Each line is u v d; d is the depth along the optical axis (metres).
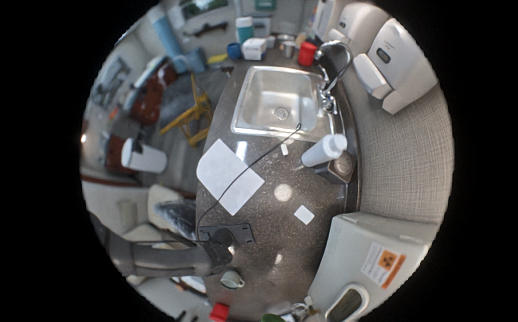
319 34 0.276
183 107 0.710
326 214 0.290
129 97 0.617
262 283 0.224
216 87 1.536
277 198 0.305
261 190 0.311
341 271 0.108
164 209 0.361
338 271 0.116
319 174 0.305
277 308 0.163
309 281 0.219
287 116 0.530
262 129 0.348
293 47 0.393
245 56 0.430
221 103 0.381
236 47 0.378
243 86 0.397
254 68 0.430
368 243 0.090
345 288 0.062
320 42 0.466
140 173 1.184
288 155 0.326
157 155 1.053
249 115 0.444
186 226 0.352
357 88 0.267
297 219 0.290
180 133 1.345
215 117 0.367
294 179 0.318
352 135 0.306
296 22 0.805
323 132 0.350
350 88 0.308
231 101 0.382
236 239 0.265
